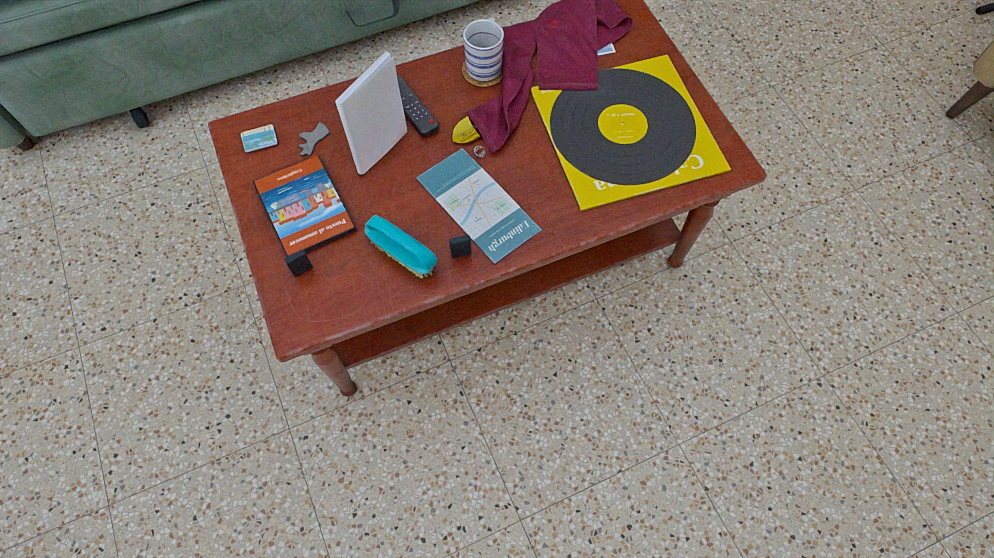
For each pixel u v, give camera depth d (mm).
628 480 1499
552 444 1533
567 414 1563
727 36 2089
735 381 1602
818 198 1830
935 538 1453
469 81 1427
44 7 1528
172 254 1740
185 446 1526
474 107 1402
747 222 1795
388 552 1431
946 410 1576
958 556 1438
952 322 1673
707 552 1436
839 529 1459
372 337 1507
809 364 1622
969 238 1778
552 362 1619
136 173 1849
